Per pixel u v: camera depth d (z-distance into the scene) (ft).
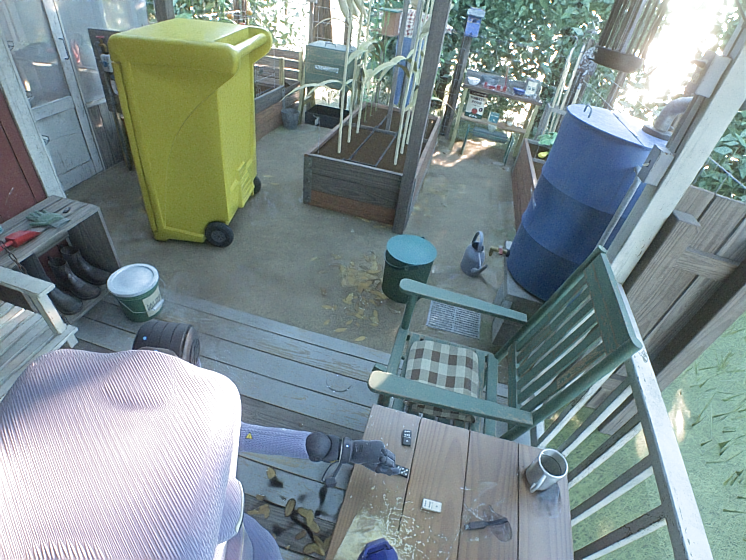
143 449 1.613
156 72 6.180
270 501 4.917
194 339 2.252
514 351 5.027
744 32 2.867
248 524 4.179
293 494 5.033
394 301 8.180
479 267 9.030
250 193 9.379
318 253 9.043
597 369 3.259
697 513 2.532
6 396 1.596
